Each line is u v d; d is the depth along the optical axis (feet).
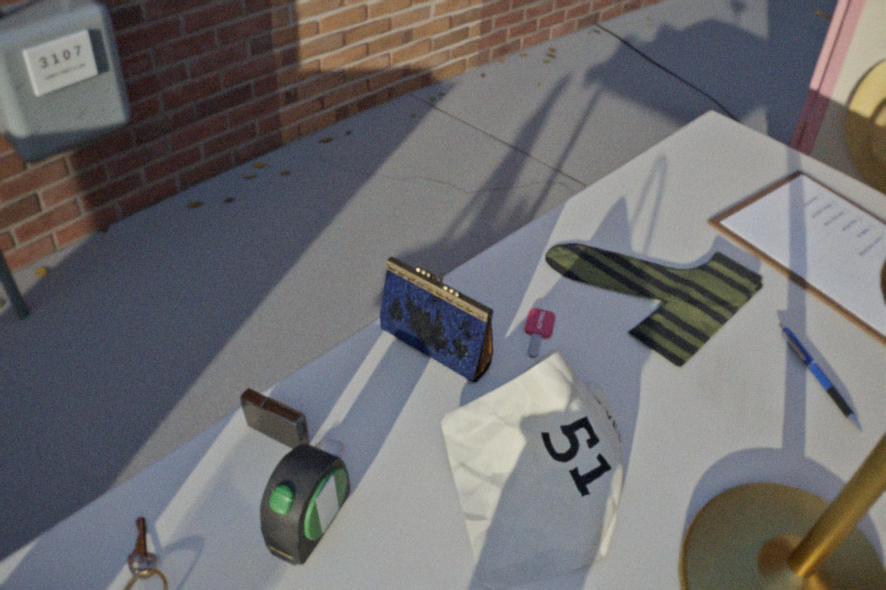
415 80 8.515
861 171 5.944
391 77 8.185
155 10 5.603
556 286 2.336
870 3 5.305
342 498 1.640
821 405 2.008
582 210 2.666
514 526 1.665
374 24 7.550
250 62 6.636
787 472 1.825
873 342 2.224
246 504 1.677
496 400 1.782
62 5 4.339
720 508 1.686
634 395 2.007
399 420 1.899
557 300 2.285
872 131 5.690
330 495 1.551
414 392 1.973
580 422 1.641
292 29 6.791
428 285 1.928
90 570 1.507
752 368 2.108
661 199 2.760
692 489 1.778
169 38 5.850
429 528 1.665
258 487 1.716
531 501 1.683
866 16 5.380
